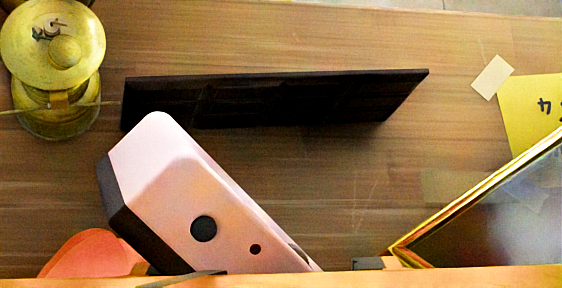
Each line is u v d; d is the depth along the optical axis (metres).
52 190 0.490
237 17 0.554
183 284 0.213
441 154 0.552
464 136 0.560
